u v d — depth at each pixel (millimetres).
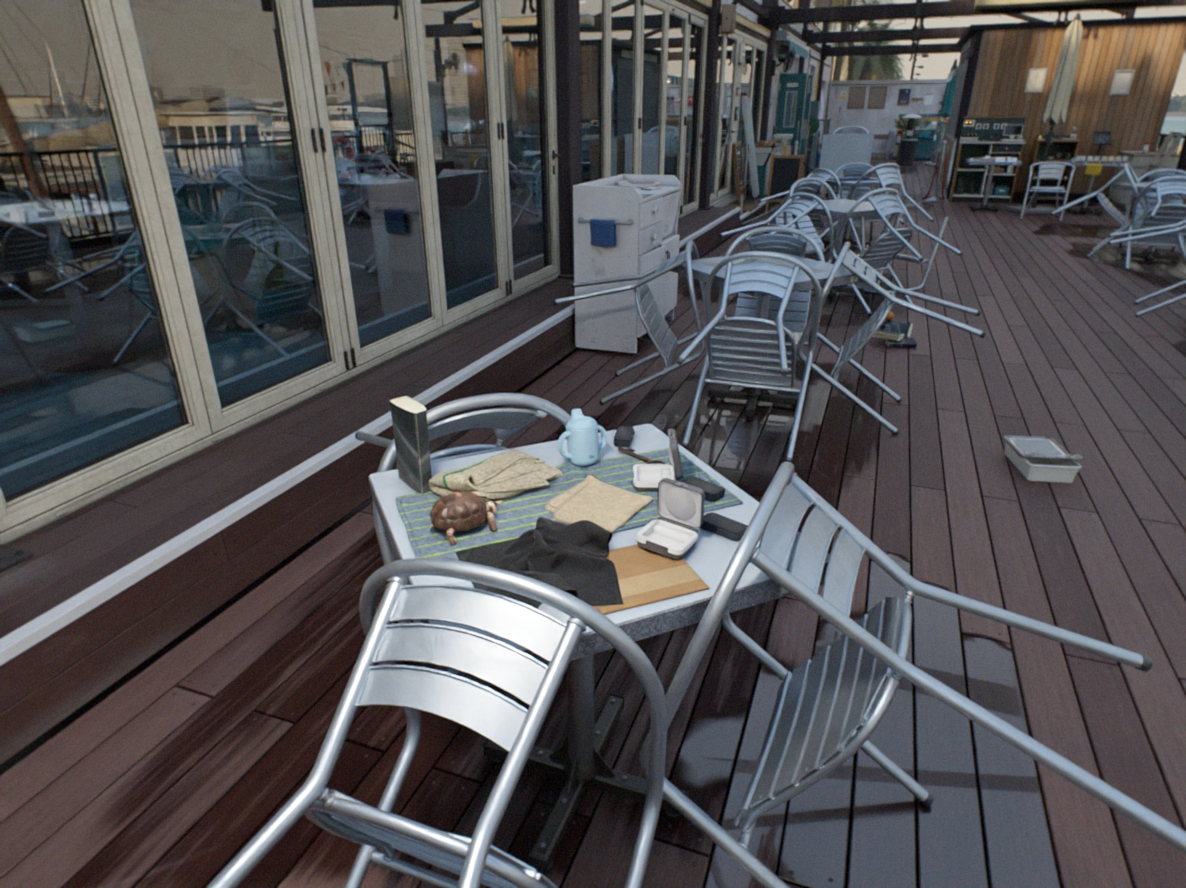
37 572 2099
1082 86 12045
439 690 1042
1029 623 1389
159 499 2489
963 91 13401
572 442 1639
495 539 1379
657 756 1228
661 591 1229
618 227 4538
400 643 1107
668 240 5100
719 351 3536
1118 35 11660
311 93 3133
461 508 1372
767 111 13038
